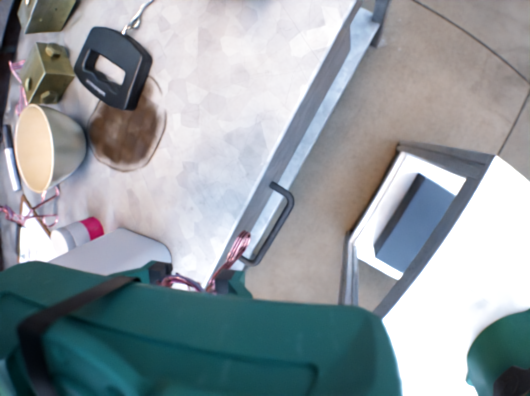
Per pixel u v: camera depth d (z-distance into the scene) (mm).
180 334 87
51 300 95
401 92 903
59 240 298
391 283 1094
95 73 275
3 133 380
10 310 84
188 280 156
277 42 224
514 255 286
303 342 85
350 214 1082
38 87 274
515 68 715
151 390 60
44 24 263
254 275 1297
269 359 78
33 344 56
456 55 794
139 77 262
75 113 323
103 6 269
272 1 214
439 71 834
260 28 225
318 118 799
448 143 890
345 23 206
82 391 58
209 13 235
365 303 1154
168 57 260
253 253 1265
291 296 1263
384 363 67
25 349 56
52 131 254
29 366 56
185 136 276
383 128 959
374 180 1018
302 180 1110
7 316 80
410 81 881
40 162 320
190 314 99
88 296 89
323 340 86
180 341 83
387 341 79
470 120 839
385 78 908
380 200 890
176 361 77
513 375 223
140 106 284
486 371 278
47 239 414
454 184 792
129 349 79
